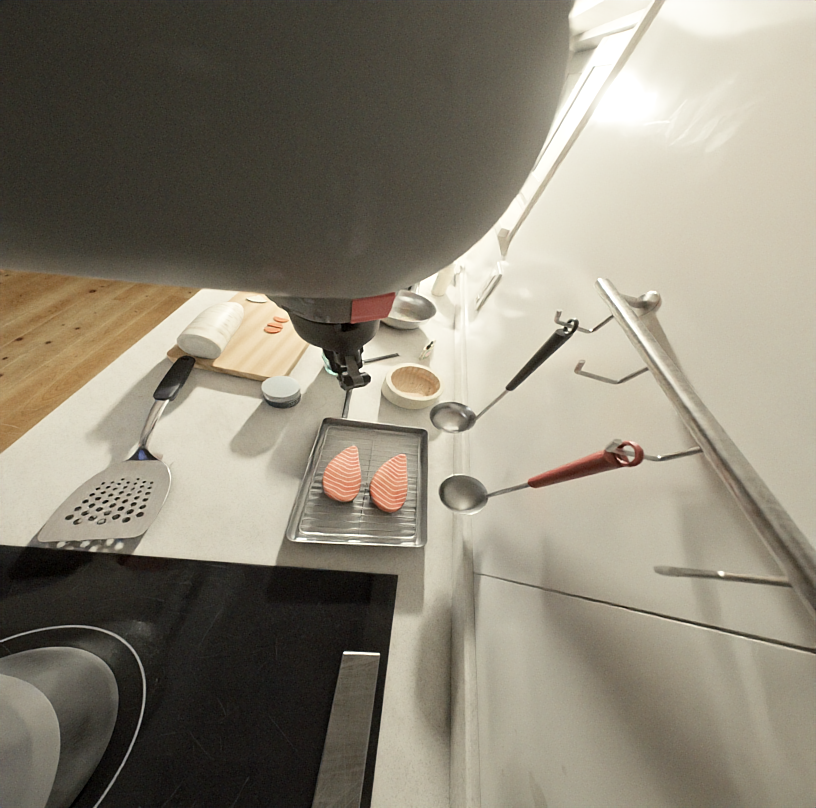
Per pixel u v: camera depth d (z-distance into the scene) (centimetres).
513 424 38.2
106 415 43.7
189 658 29.5
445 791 28.0
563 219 41.1
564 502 26.0
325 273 8.6
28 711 20.5
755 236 17.6
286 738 27.6
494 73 5.4
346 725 28.6
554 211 44.5
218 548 36.3
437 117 5.5
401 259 9.0
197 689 28.3
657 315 22.4
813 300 14.4
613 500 21.5
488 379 50.4
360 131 5.2
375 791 27.1
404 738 29.6
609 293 23.1
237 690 28.8
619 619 18.8
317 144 5.2
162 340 55.1
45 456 38.4
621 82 36.8
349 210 6.5
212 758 25.9
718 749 13.2
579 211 37.6
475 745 27.6
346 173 5.8
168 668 28.7
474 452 47.3
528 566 28.0
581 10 57.4
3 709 20.2
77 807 23.0
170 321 58.6
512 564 30.4
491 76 5.4
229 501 40.0
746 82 20.9
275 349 57.1
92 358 136.3
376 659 32.2
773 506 11.4
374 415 55.0
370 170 5.9
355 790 26.2
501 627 29.2
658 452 19.4
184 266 7.2
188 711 27.3
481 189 7.6
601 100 41.1
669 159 25.7
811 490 12.7
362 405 55.9
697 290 20.0
